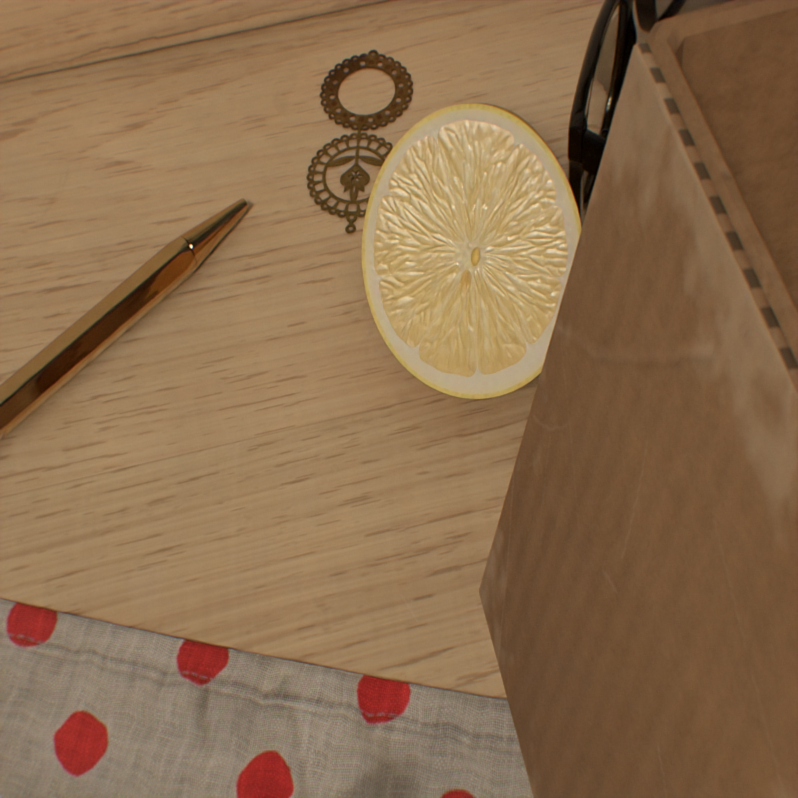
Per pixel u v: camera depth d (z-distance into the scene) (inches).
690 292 8.70
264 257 17.08
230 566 14.62
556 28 19.13
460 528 14.70
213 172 17.99
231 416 15.74
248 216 17.50
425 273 14.87
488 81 18.62
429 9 19.55
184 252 16.71
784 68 9.79
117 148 18.37
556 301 14.72
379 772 13.17
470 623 14.06
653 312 9.18
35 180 18.13
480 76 18.68
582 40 18.95
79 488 15.32
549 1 19.47
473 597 14.22
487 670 13.75
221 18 19.29
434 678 13.74
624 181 9.53
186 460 15.44
